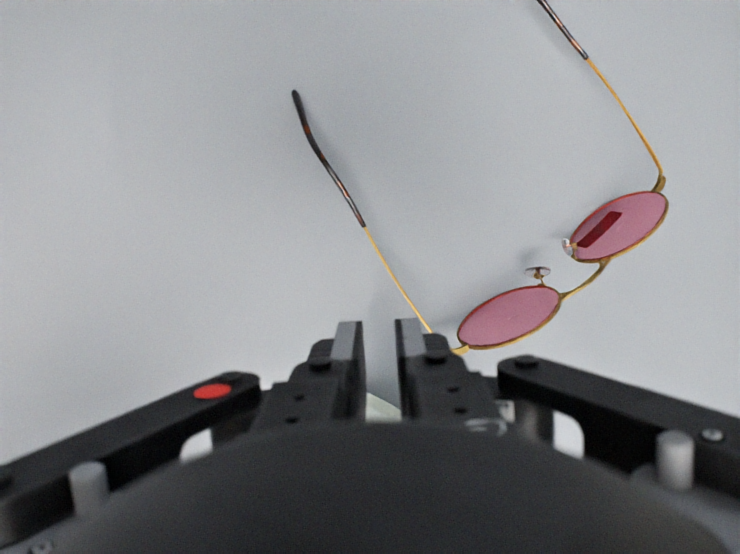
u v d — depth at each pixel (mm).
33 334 272
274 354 298
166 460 111
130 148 278
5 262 268
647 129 341
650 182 343
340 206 302
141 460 107
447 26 310
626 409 105
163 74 279
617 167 337
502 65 318
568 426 338
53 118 270
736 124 355
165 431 111
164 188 282
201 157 285
